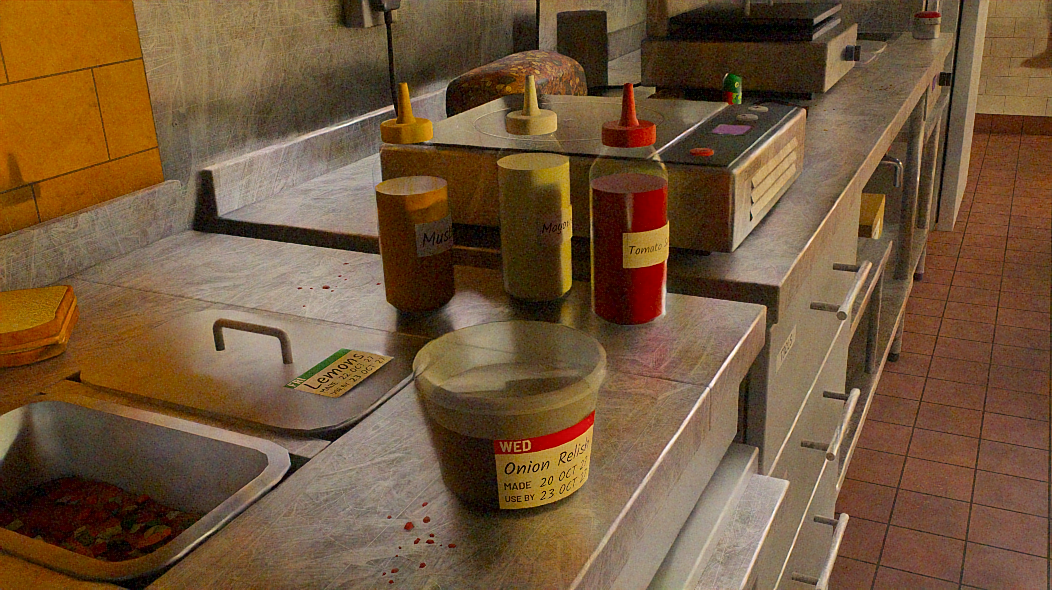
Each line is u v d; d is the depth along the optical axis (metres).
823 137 1.483
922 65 2.052
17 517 0.715
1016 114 5.287
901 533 2.057
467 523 0.588
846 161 1.344
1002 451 2.339
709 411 0.745
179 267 1.047
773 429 1.031
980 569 1.938
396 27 1.533
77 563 0.562
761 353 0.967
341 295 0.950
